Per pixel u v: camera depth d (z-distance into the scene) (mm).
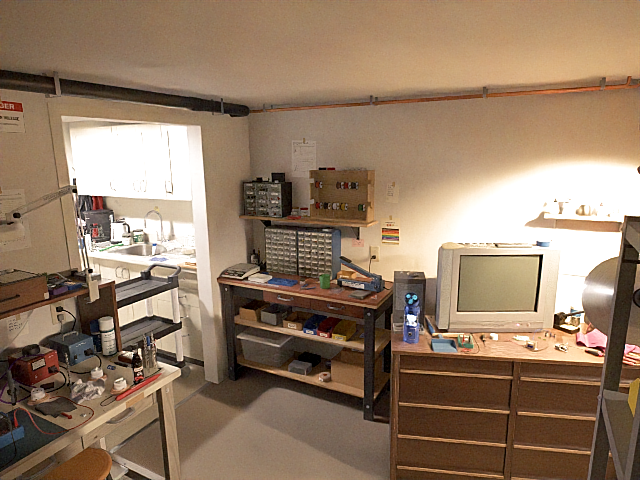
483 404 2136
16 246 1950
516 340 2220
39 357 1852
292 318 3276
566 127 2402
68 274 2157
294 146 3238
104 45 1421
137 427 2805
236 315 3472
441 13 1133
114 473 2143
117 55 1565
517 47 1516
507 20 1200
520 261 2227
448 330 2312
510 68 1902
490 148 2606
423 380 2160
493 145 2595
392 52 1569
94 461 1771
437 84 2331
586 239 2461
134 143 3725
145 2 1025
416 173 2846
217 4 1044
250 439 2674
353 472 2388
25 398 1731
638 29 1306
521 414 2094
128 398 1733
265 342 3229
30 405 1682
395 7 1081
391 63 1764
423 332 2295
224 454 2543
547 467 2154
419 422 2212
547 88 2409
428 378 2153
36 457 1414
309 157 3197
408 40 1403
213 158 3070
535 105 2452
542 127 2456
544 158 2482
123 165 3857
